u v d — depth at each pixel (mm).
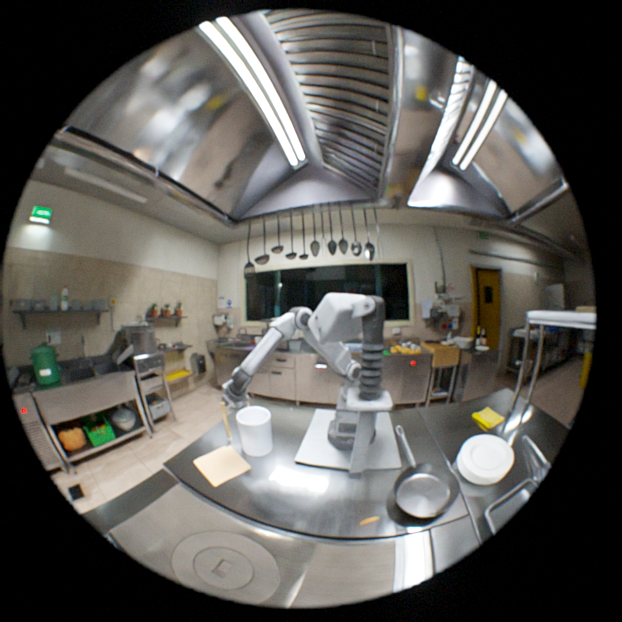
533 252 1327
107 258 1287
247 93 372
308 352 2387
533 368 1051
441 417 619
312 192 1052
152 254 2009
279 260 3145
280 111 528
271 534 191
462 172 621
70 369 671
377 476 394
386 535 142
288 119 615
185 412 1936
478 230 1954
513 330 1699
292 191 1093
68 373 621
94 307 1139
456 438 426
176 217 2068
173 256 2419
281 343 2592
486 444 263
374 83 204
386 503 263
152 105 184
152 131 302
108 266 1315
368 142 522
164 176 555
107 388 878
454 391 1646
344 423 574
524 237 926
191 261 2832
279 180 1075
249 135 627
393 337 2526
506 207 506
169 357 2310
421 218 2189
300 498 341
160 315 2192
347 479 410
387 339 2459
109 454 620
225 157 686
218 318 3338
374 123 391
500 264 1836
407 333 2510
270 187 1096
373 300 206
